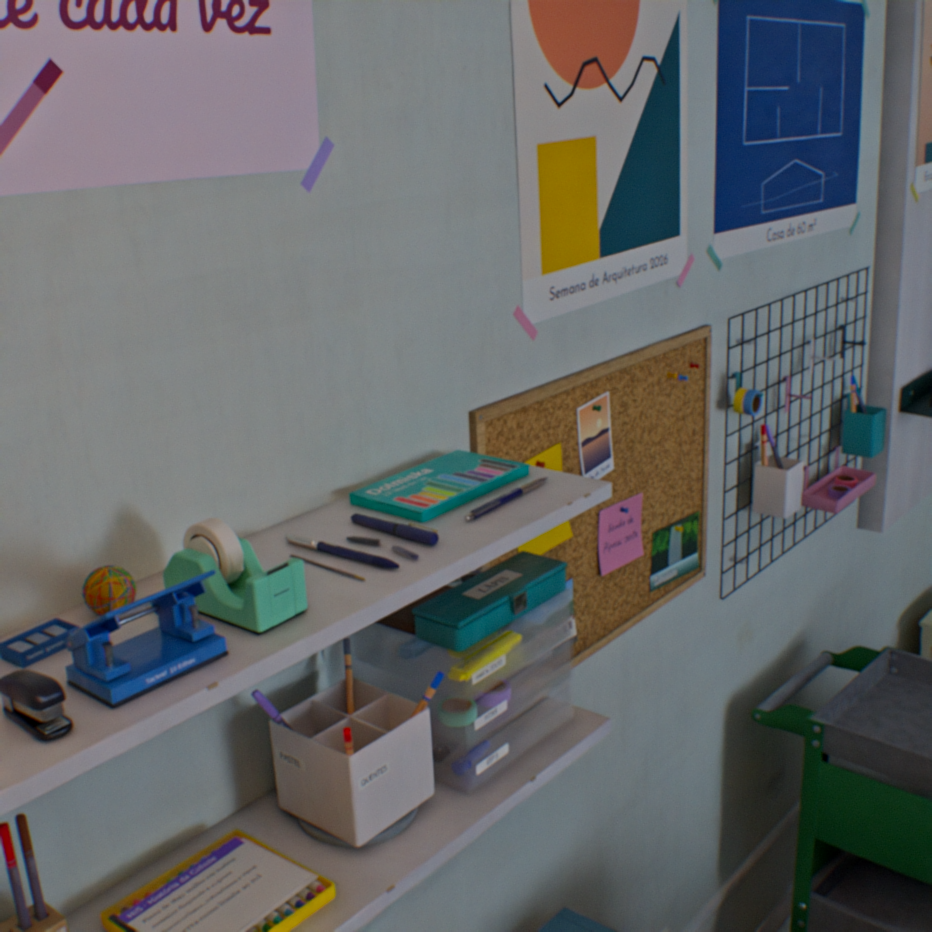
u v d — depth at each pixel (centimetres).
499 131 137.3
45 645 93.2
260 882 108.4
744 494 207.4
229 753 120.9
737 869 237.0
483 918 164.8
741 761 228.4
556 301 152.1
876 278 238.2
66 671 88.7
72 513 101.3
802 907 215.3
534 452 152.8
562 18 142.9
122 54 96.9
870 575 269.6
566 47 144.5
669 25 161.9
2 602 97.4
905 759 193.2
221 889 107.6
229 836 116.7
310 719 122.4
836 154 213.9
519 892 171.2
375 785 114.4
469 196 135.2
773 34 186.6
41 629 96.2
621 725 186.6
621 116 156.6
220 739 119.5
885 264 236.2
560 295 152.5
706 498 193.1
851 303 231.8
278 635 95.8
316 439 122.9
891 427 245.3
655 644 190.7
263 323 114.5
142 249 102.2
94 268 98.8
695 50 168.8
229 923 103.1
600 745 182.3
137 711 84.7
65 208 95.6
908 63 222.0
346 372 124.6
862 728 210.3
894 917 219.0
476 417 141.4
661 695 195.7
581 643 170.6
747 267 193.3
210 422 111.5
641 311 169.2
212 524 99.7
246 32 106.4
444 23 126.8
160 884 109.8
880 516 252.0
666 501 183.3
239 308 111.8
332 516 121.9
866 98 221.1
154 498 107.9
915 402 252.5
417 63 124.7
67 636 94.9
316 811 116.8
